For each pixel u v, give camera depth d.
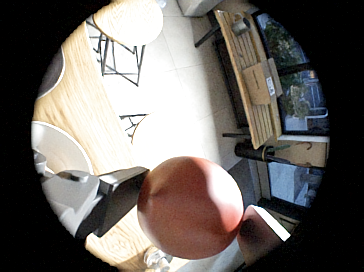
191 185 0.051
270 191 2.027
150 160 0.568
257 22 1.217
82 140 0.211
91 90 0.214
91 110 0.216
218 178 0.057
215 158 1.638
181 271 1.463
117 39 0.481
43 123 0.165
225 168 1.733
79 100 0.206
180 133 0.636
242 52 1.171
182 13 1.328
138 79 1.024
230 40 1.086
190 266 1.530
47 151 0.179
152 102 1.227
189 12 1.293
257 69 1.026
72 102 0.201
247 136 1.360
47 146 0.178
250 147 1.608
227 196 0.053
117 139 0.239
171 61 1.305
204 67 1.509
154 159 0.577
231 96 1.528
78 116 0.206
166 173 0.055
